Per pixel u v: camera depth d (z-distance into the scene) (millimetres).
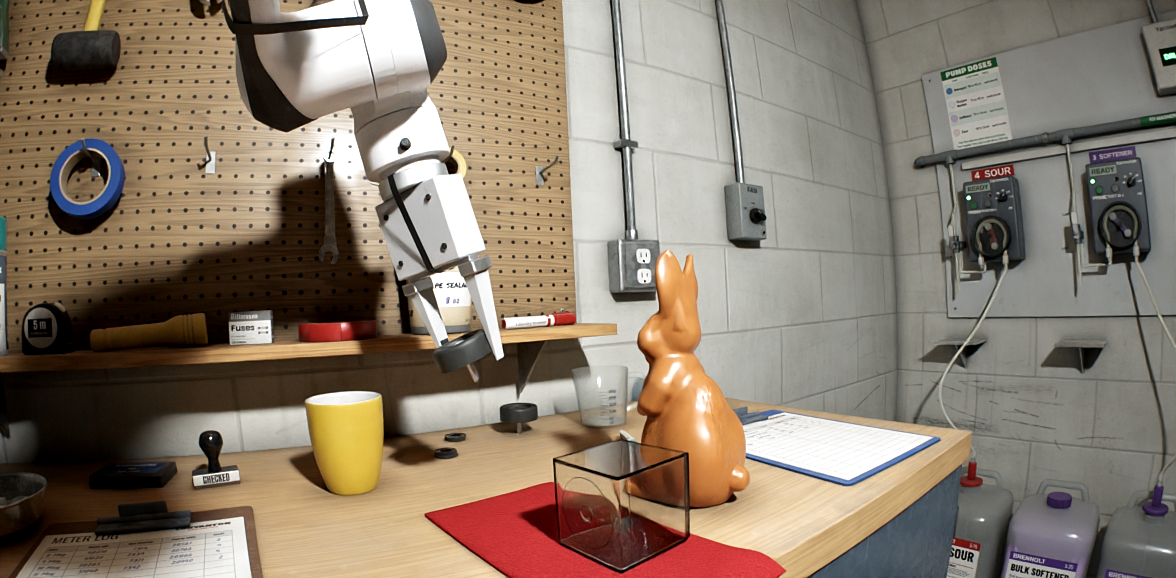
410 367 838
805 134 1401
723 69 1232
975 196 1307
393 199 500
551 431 828
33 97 504
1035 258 1213
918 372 1593
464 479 598
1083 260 1039
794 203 1354
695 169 1165
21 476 368
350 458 525
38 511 332
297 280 731
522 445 748
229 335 620
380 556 392
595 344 1019
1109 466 994
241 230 687
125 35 576
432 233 489
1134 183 870
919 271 1582
